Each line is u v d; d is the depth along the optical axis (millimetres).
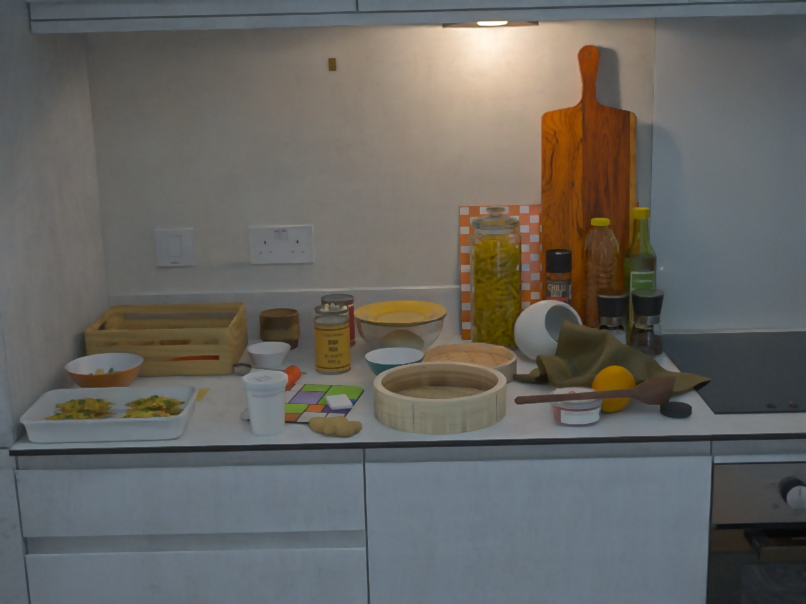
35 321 2023
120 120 2412
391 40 2371
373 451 1907
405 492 1908
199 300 2494
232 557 1937
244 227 2467
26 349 1973
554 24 2362
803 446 1902
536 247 2457
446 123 2411
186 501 1913
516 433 1889
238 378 2238
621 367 1969
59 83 2191
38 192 2055
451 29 2365
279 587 1951
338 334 2229
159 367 2256
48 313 2095
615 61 2379
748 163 2422
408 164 2433
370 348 2431
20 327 1946
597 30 2364
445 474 1900
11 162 1921
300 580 1947
